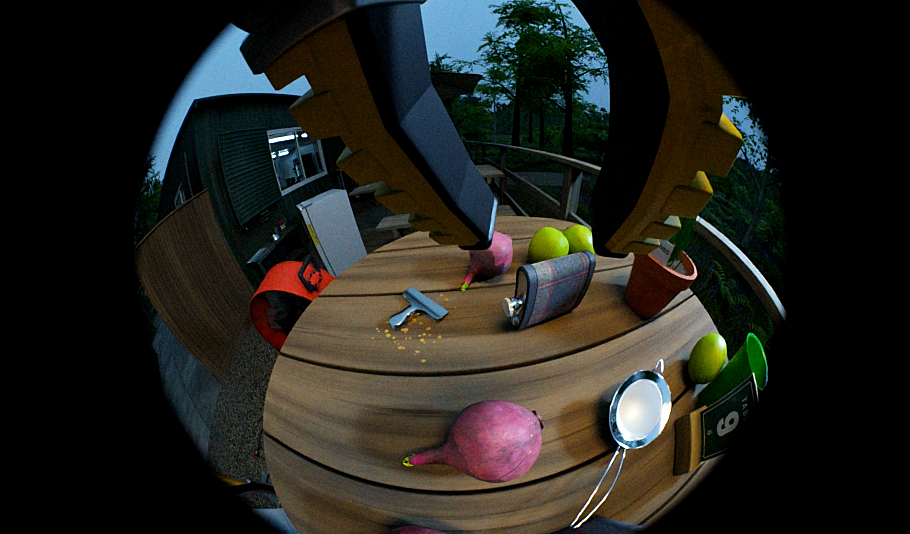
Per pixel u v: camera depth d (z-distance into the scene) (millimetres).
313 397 140
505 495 67
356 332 227
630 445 61
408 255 377
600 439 91
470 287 295
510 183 4404
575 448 93
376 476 80
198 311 443
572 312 231
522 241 391
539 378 166
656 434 52
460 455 77
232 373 613
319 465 73
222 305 775
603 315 216
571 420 119
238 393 502
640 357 148
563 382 156
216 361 494
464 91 2652
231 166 817
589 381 148
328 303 273
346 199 1462
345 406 140
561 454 92
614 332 190
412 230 2539
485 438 79
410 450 110
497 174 1815
